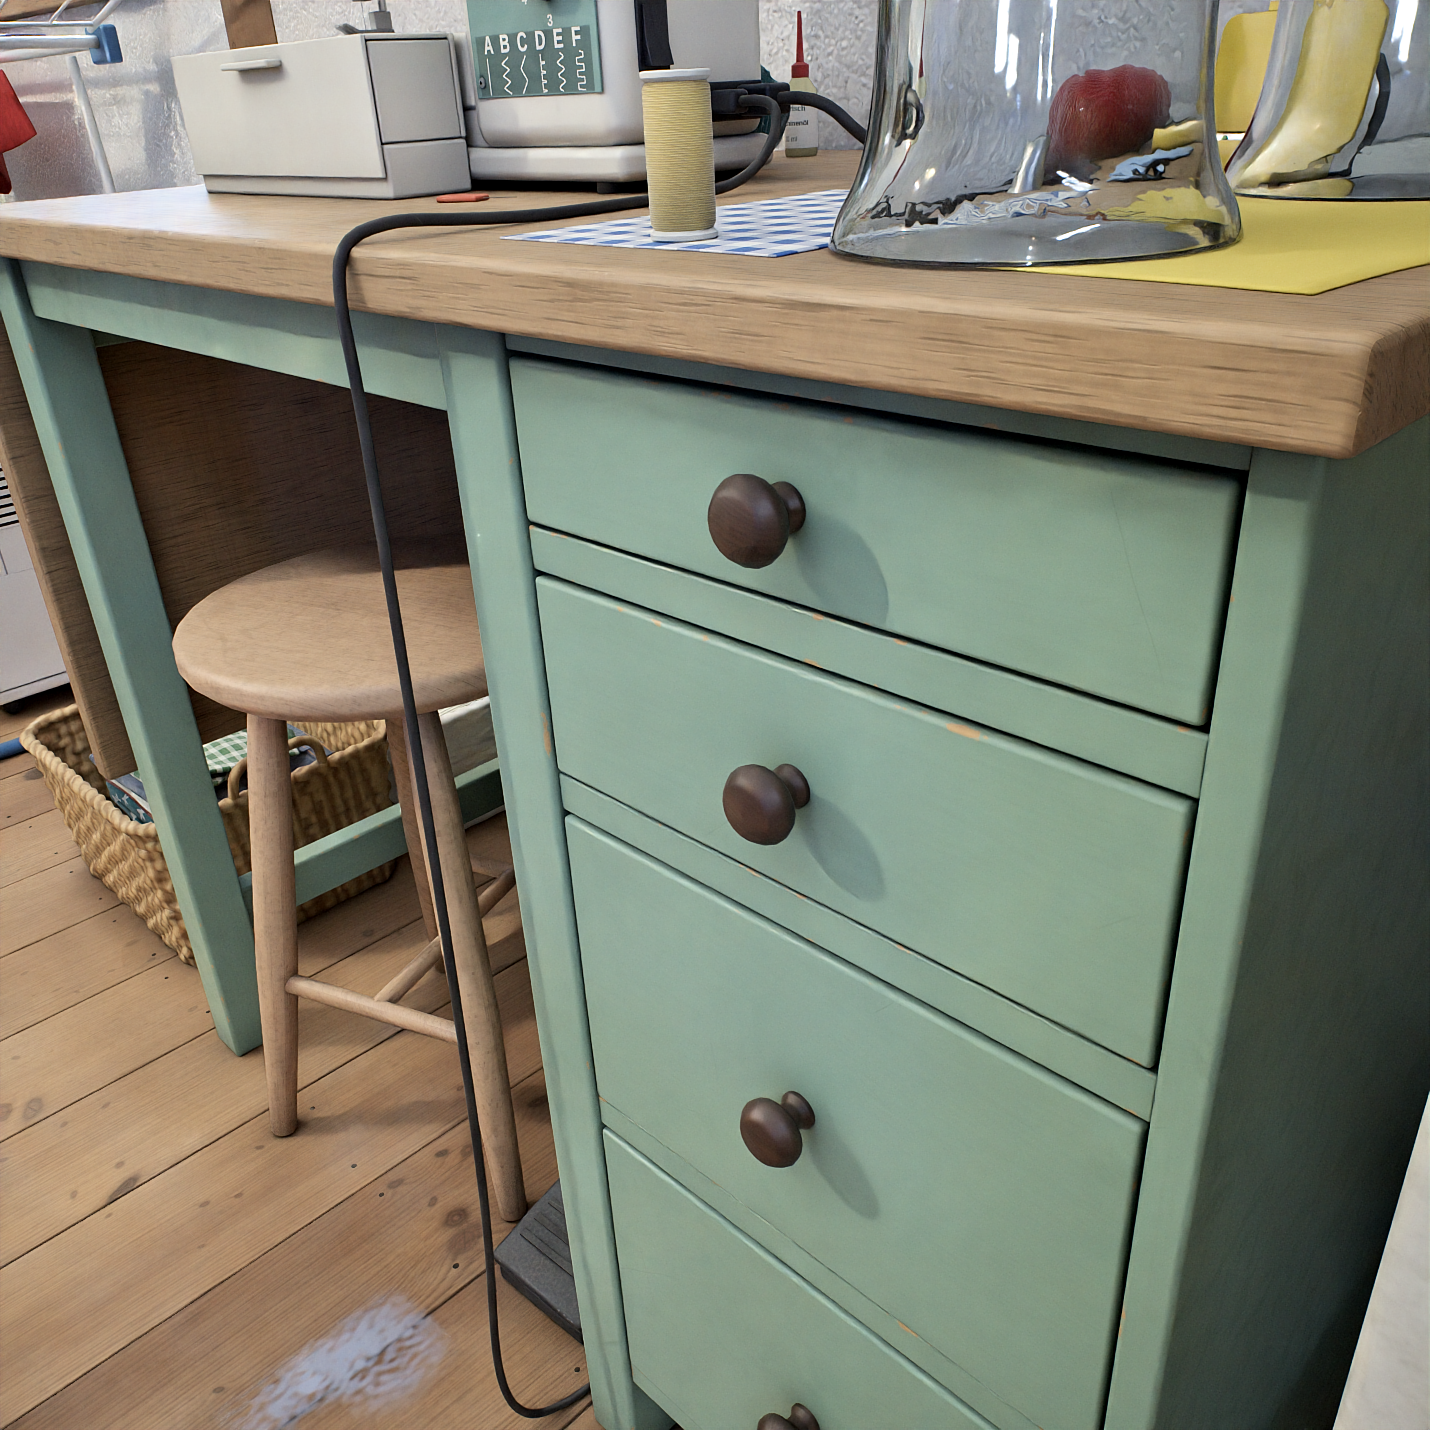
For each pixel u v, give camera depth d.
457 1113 1.097
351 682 0.795
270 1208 1.013
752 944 0.509
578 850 0.583
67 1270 0.968
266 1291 0.942
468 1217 0.994
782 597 0.424
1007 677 0.370
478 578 0.555
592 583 0.502
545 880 0.612
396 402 1.158
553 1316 0.895
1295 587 0.294
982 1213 0.465
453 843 0.880
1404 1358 0.233
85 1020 1.235
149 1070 1.166
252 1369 0.884
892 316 0.324
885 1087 0.480
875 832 0.432
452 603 0.911
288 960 1.005
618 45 0.635
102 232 0.664
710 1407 0.701
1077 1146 0.417
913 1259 0.508
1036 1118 0.426
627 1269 0.714
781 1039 0.519
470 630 0.863
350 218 0.620
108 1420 0.855
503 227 0.538
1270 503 0.291
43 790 1.663
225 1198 1.024
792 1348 0.608
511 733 0.584
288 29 1.481
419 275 0.469
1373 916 0.450
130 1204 1.024
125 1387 0.876
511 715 0.578
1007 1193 0.451
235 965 1.140
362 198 0.739
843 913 0.461
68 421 0.905
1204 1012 0.357
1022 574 0.350
